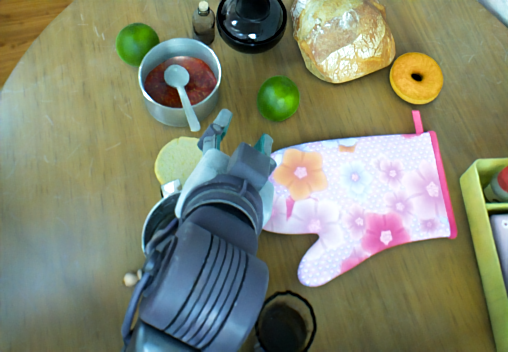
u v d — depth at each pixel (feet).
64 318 2.664
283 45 3.625
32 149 3.074
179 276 1.309
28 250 2.803
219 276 1.341
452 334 2.829
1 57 6.088
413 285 2.932
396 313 2.850
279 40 3.422
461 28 3.872
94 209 2.945
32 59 3.361
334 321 2.796
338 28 3.376
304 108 3.403
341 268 2.874
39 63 3.353
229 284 1.342
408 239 3.000
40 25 6.356
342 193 3.065
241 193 1.632
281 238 2.980
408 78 3.450
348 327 2.790
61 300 2.703
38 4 6.500
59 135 3.133
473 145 3.406
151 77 3.341
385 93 3.526
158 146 3.168
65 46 3.434
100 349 2.615
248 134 3.271
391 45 3.510
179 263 1.319
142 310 1.330
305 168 3.116
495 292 2.818
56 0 6.558
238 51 3.395
